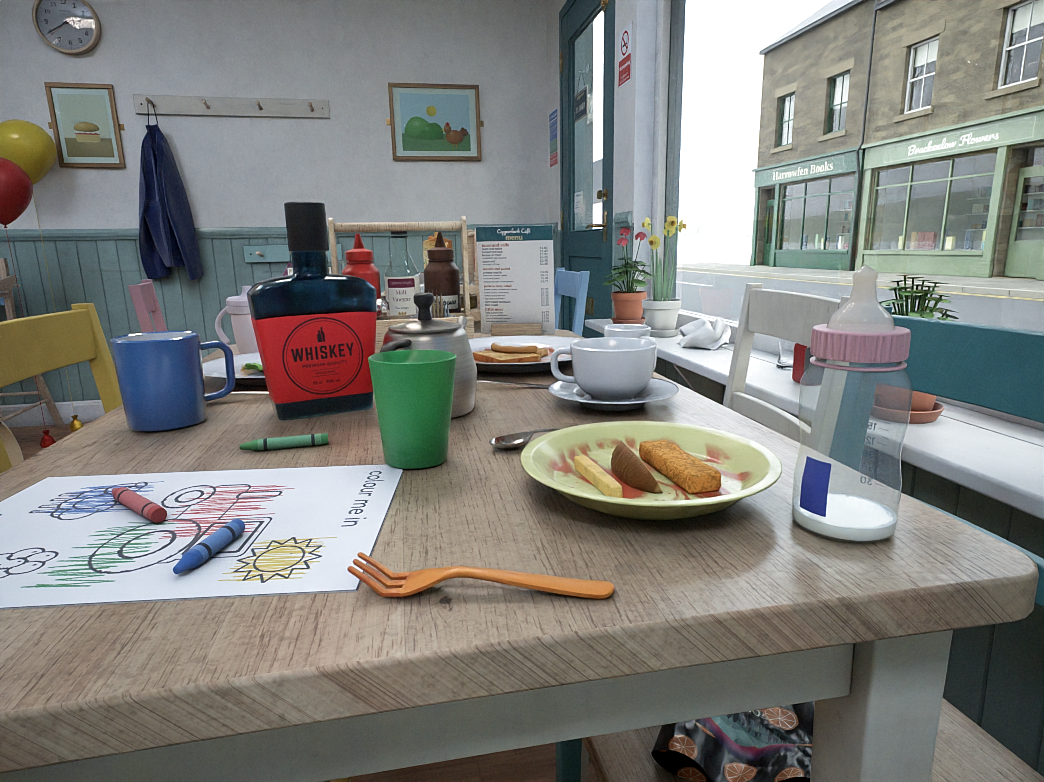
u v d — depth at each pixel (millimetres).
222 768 344
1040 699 982
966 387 720
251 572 377
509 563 382
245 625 326
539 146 3790
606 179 2810
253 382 882
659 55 2356
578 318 2058
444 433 549
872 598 342
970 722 657
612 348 782
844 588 349
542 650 310
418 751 365
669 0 2309
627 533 418
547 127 3775
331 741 353
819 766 458
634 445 560
